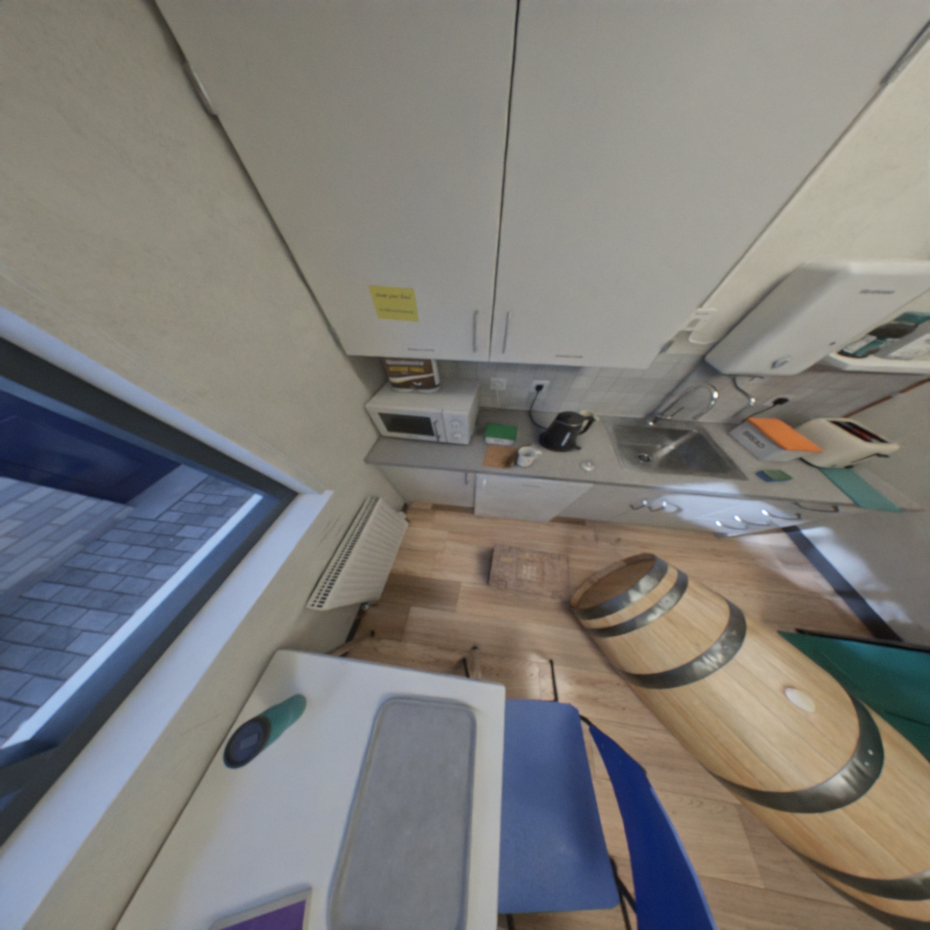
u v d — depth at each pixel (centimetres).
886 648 88.6
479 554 156.0
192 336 43.5
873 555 128.8
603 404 127.8
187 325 42.6
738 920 73.5
